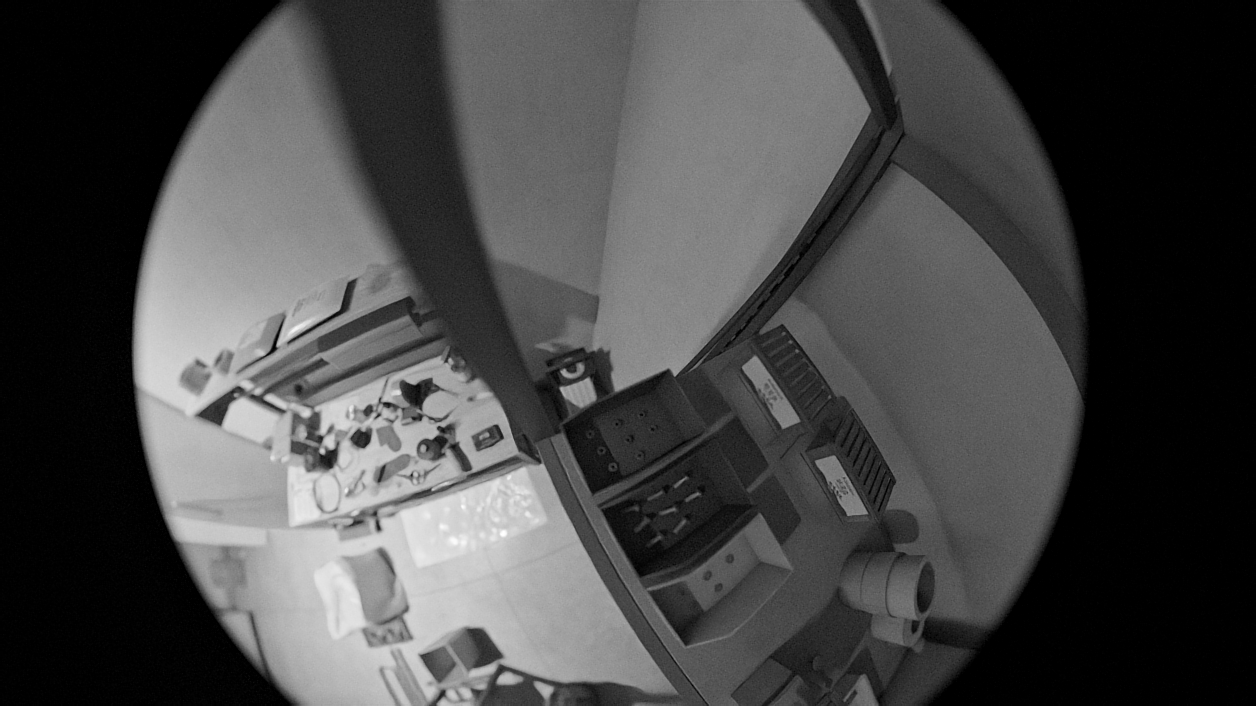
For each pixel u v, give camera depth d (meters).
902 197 0.157
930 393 0.183
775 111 0.251
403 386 0.766
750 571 0.220
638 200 0.703
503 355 0.127
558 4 0.240
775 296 0.381
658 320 0.865
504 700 0.497
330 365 0.665
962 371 0.133
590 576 1.114
